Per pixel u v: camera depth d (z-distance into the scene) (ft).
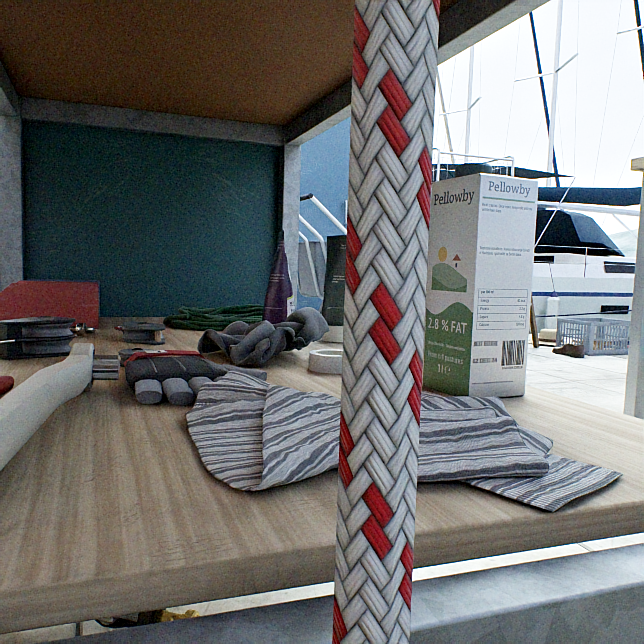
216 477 1.052
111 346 2.673
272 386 1.482
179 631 0.721
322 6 2.343
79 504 0.938
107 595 0.737
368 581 0.228
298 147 4.403
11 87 3.488
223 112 4.030
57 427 1.362
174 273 4.322
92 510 0.917
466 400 1.462
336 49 2.800
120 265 4.193
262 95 3.597
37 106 3.817
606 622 0.854
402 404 0.223
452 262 1.832
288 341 2.422
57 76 3.352
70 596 0.722
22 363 2.171
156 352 1.972
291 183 4.412
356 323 0.223
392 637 0.232
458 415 1.271
